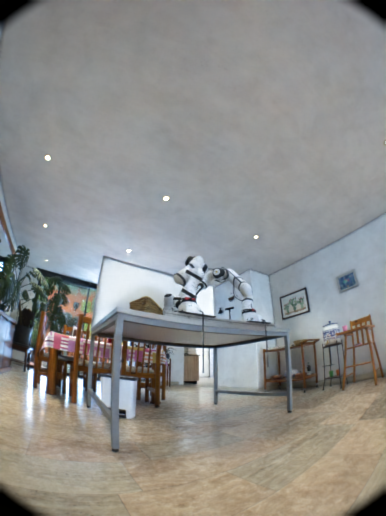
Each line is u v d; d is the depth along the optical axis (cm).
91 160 191.8
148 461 72.4
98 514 25.8
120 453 77.0
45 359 204.5
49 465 44.9
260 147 182.1
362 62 83.7
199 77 124.2
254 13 73.3
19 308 305.4
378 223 252.6
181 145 183.8
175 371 520.9
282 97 133.1
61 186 218.8
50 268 425.3
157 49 101.9
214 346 278.9
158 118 157.3
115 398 94.2
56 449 61.3
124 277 255.4
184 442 104.1
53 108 131.6
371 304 238.6
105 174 210.6
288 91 127.1
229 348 398.1
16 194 218.3
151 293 267.2
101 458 66.4
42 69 95.8
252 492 43.2
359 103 118.4
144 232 309.1
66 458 56.1
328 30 70.8
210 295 318.3
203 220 285.2
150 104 144.6
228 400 265.7
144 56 106.1
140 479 53.5
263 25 80.8
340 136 155.1
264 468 61.3
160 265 402.6
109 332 199.2
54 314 391.5
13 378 184.9
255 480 51.9
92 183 220.5
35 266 418.4
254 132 167.9
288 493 37.7
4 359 210.0
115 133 167.2
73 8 58.4
